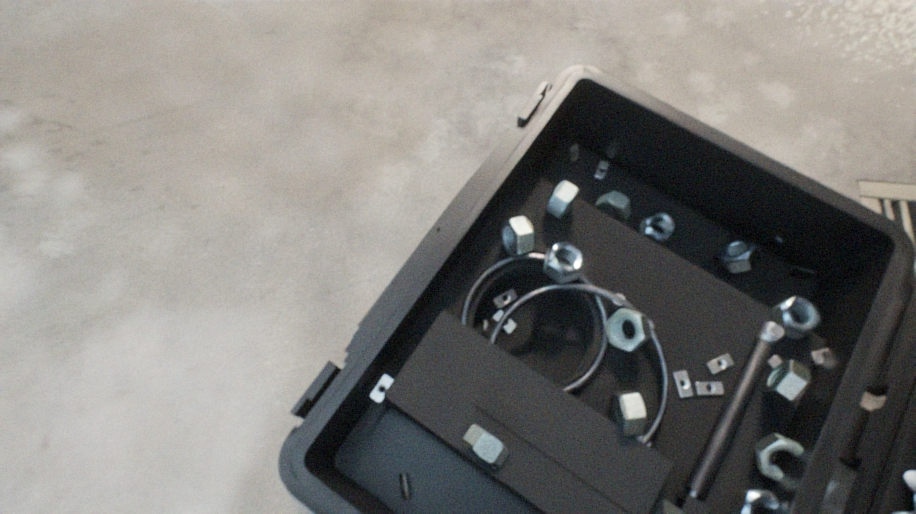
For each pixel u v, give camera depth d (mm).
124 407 437
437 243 391
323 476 349
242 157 522
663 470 354
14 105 543
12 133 531
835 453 340
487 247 429
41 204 503
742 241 461
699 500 363
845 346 373
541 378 376
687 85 557
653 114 431
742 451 374
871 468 315
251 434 430
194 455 424
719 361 397
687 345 401
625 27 584
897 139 534
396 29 582
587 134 502
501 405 369
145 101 546
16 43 572
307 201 506
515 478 352
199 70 560
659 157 469
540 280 442
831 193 408
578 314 432
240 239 491
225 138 530
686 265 424
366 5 594
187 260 483
